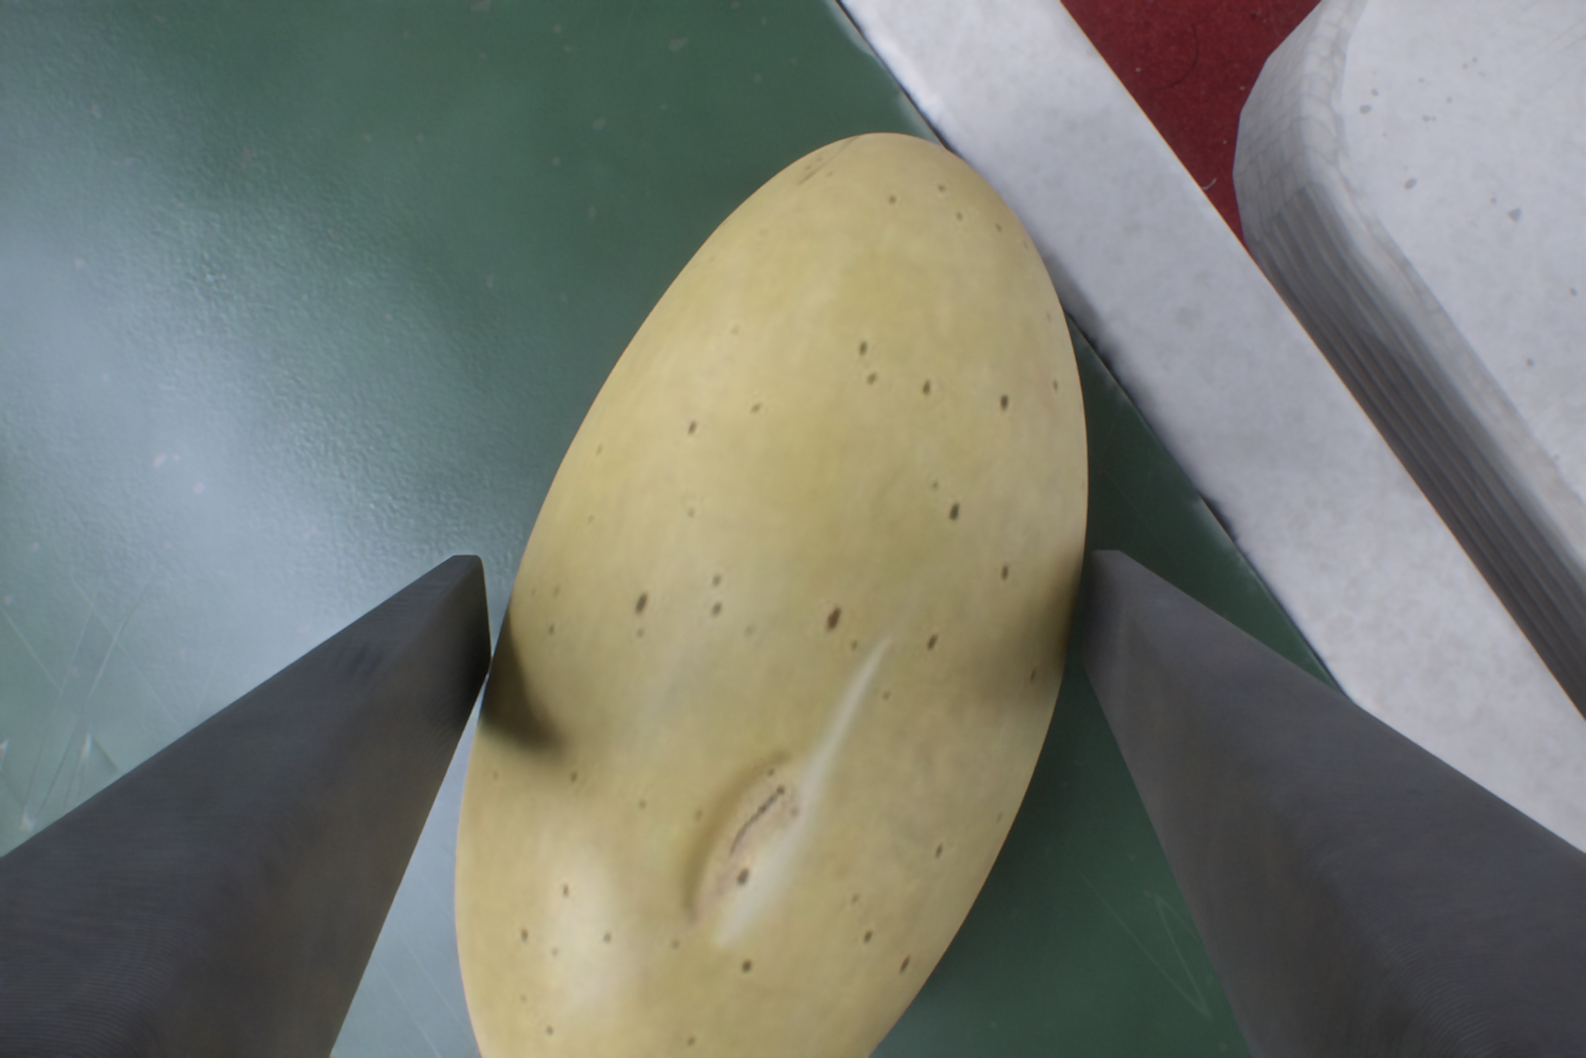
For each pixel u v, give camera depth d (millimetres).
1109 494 192
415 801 126
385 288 192
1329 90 207
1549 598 220
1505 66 208
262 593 189
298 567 189
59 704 187
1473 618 191
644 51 195
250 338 191
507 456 191
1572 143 207
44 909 81
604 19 195
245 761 102
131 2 194
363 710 113
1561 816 190
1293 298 235
